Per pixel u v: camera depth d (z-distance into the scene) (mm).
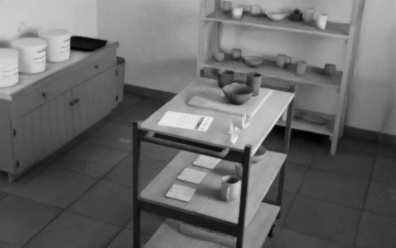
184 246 2611
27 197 3332
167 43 4612
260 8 4029
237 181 2409
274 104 2545
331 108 4218
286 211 3265
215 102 2512
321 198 3408
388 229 3125
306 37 4101
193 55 4550
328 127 4000
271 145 4063
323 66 4126
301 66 3891
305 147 4047
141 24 4651
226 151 2062
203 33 4047
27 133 3447
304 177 3646
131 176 3595
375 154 3978
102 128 4258
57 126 3741
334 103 4194
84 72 3928
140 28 4669
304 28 3767
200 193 2452
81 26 4622
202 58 4129
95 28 4833
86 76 3963
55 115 3694
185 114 2405
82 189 3432
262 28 4218
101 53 4047
